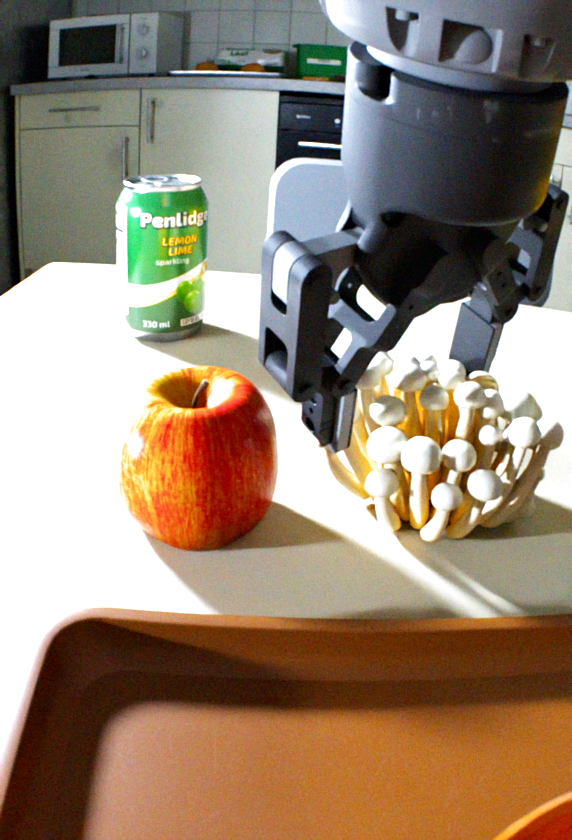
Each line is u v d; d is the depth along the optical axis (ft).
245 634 0.779
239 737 0.694
